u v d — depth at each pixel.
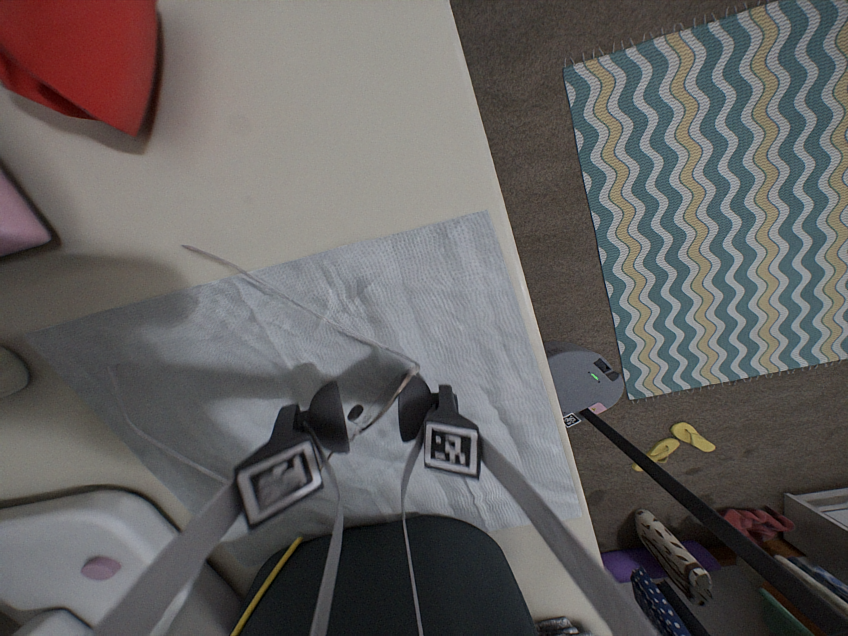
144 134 0.108
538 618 0.206
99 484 0.169
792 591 0.334
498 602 0.127
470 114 0.104
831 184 0.748
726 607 1.031
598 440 1.041
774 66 0.668
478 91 0.695
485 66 0.679
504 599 0.130
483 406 0.145
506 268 0.122
